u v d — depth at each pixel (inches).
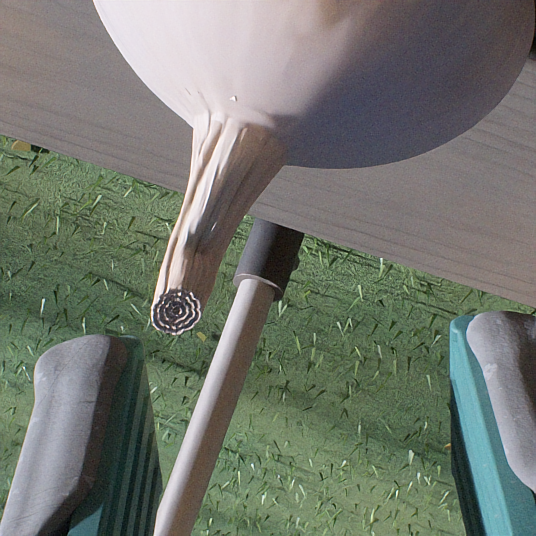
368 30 10.69
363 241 19.55
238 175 11.41
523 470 5.93
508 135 16.23
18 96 18.98
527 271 18.86
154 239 91.95
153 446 7.20
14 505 6.02
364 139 11.62
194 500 54.45
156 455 7.33
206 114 11.56
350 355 97.37
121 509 6.15
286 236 59.03
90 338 7.00
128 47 11.90
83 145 19.63
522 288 19.32
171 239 11.44
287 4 10.61
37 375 6.83
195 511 54.47
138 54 11.79
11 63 18.28
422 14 10.70
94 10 16.61
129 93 18.02
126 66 17.48
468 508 6.91
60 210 92.93
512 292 19.51
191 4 10.91
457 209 18.02
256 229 59.39
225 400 56.13
